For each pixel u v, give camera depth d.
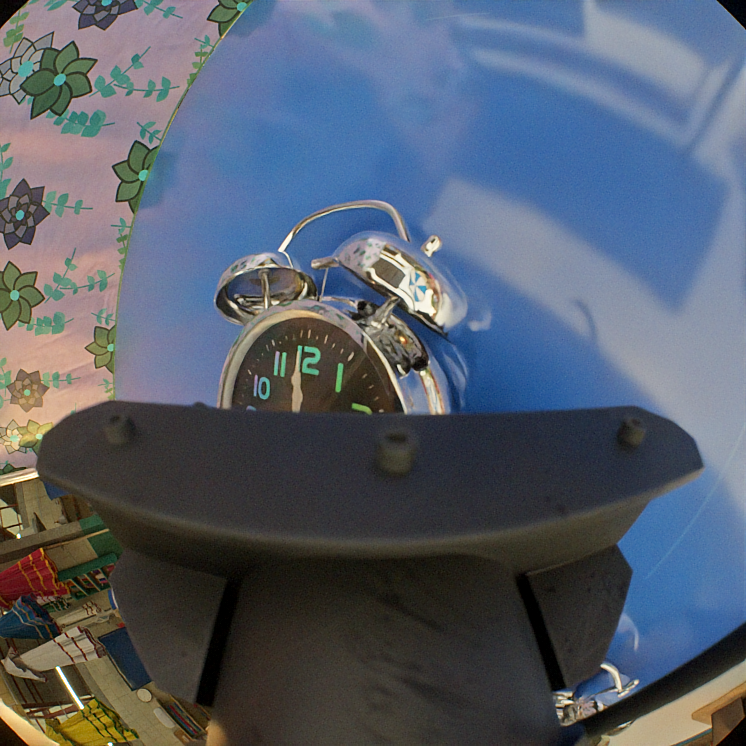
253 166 0.170
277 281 0.145
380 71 0.110
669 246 0.062
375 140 0.119
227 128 0.190
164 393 0.291
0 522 2.067
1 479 0.271
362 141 0.123
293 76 0.143
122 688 1.254
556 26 0.053
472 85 0.088
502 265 0.100
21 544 0.769
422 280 0.073
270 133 0.159
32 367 0.321
